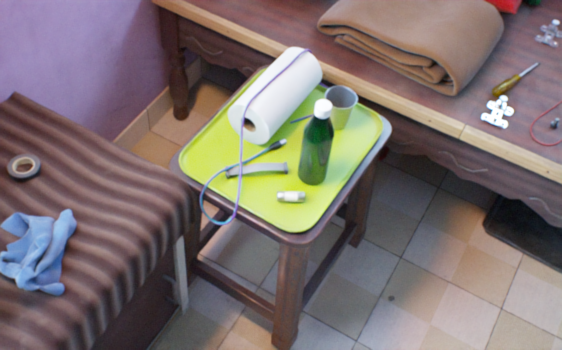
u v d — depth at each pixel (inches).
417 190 84.51
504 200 84.29
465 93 66.39
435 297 75.45
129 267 51.45
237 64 75.00
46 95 65.97
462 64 64.55
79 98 71.03
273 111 58.01
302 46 69.03
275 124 58.41
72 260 49.99
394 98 65.28
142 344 65.51
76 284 48.81
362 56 68.72
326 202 56.95
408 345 71.72
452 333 72.94
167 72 85.52
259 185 57.62
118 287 51.26
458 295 75.81
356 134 61.98
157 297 63.40
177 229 56.40
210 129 61.09
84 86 70.88
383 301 74.67
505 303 75.64
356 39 67.90
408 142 69.57
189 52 88.47
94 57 70.20
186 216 56.80
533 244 80.55
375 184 84.64
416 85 66.64
